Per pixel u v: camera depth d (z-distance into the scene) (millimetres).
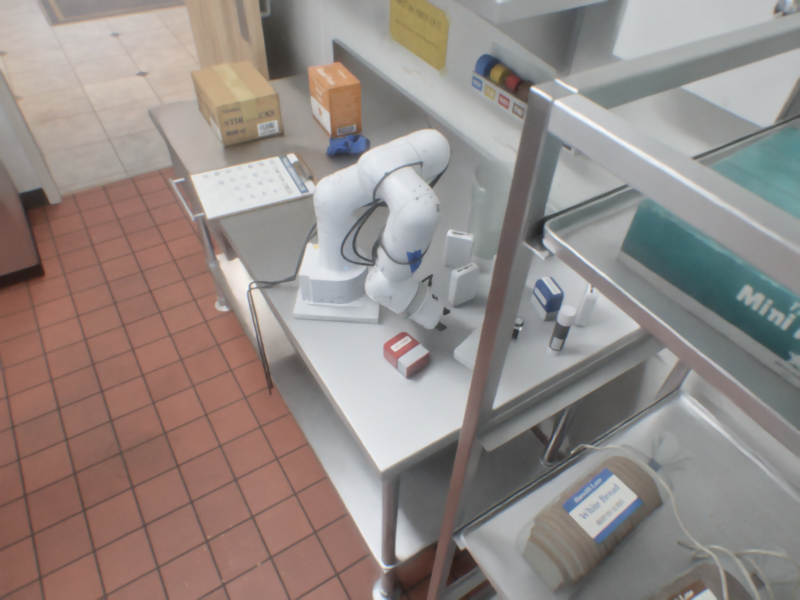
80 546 1732
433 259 1363
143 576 1679
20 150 2683
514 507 994
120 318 2384
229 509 1831
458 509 886
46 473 1892
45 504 1819
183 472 1913
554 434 1599
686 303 432
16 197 2613
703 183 329
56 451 1949
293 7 2275
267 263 1330
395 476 1118
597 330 1221
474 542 949
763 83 772
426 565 1733
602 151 376
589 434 1620
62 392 2117
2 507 1807
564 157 1305
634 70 437
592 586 907
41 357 2226
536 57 1266
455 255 1315
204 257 2671
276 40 2563
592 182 1260
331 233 1104
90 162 3189
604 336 1210
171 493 1861
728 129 957
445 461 1699
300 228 1426
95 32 4459
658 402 1145
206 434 2017
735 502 1017
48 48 4219
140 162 3208
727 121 954
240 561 1720
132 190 3019
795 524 993
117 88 3819
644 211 430
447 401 1078
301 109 1858
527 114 424
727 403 1167
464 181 1601
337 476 1652
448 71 1560
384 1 1702
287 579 1689
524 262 518
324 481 1910
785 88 751
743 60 503
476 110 1518
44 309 2403
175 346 2291
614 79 424
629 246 455
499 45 1352
